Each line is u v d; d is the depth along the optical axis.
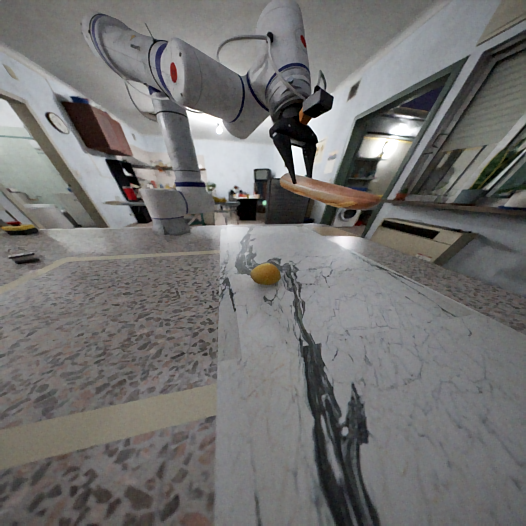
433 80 1.158
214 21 1.252
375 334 0.280
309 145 0.368
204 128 3.578
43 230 0.836
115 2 1.139
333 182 2.321
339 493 0.132
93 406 0.182
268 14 0.274
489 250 0.991
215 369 0.222
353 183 3.606
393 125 2.406
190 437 0.161
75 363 0.225
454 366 0.232
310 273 0.476
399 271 0.507
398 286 0.423
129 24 1.294
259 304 0.344
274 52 0.287
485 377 0.219
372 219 1.759
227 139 4.362
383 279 0.455
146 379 0.208
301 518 0.122
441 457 0.152
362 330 0.287
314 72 1.771
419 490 0.135
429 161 1.281
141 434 0.162
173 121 0.628
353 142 1.988
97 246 0.643
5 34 1.411
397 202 1.368
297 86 0.293
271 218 2.045
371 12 1.159
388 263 0.561
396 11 1.149
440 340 0.272
